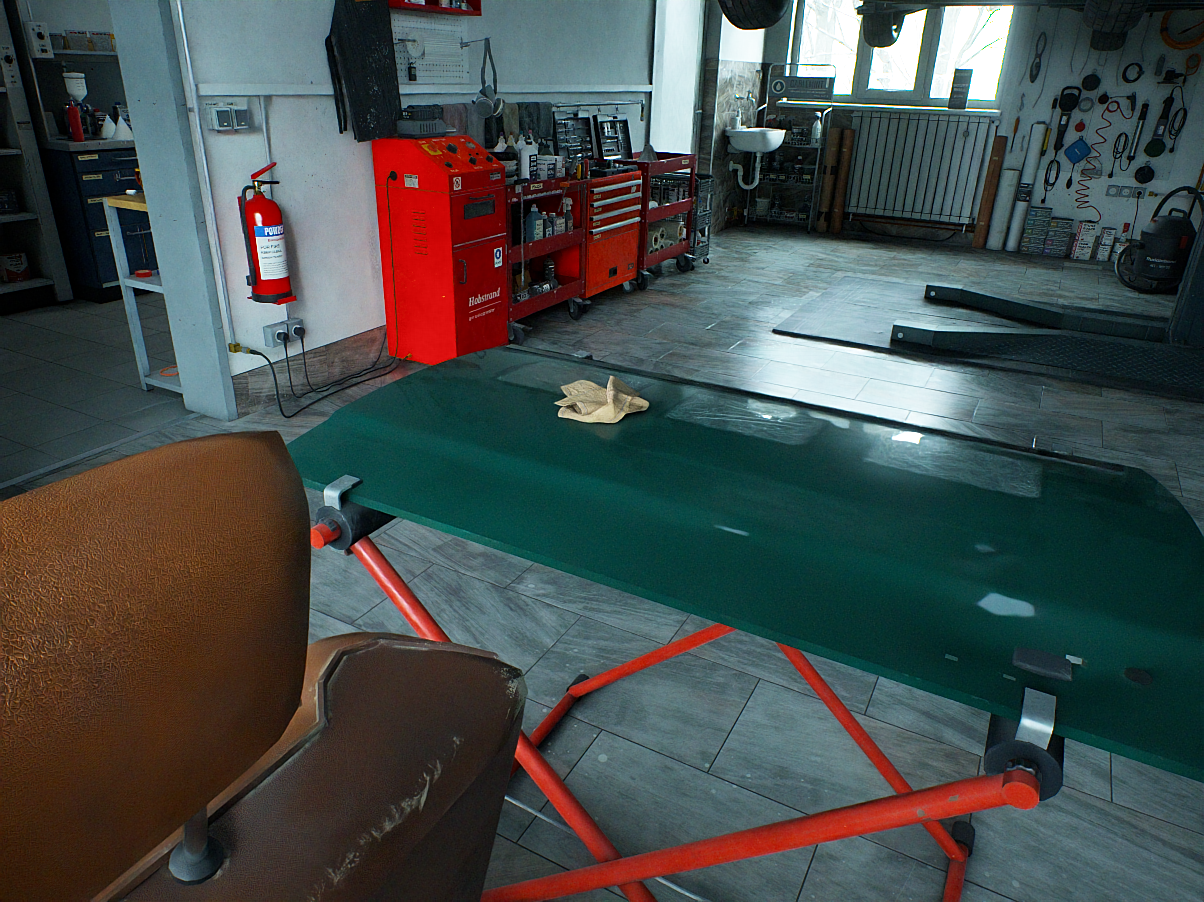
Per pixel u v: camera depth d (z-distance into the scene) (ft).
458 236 12.117
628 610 7.407
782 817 5.385
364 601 7.421
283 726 1.060
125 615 0.767
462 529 3.185
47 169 15.318
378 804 1.357
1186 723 2.286
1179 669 2.452
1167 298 18.998
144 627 0.781
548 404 4.094
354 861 1.276
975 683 2.439
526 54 14.975
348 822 1.316
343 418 3.960
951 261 22.219
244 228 10.174
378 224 12.547
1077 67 21.963
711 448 3.667
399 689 1.548
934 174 24.162
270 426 10.918
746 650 6.939
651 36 18.948
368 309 12.869
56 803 0.754
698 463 3.530
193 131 9.687
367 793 1.363
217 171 10.073
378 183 12.272
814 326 15.794
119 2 9.253
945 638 2.602
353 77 11.242
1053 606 2.676
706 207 24.201
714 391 4.494
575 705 6.280
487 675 1.630
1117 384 13.204
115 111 16.544
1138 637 2.558
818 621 2.681
